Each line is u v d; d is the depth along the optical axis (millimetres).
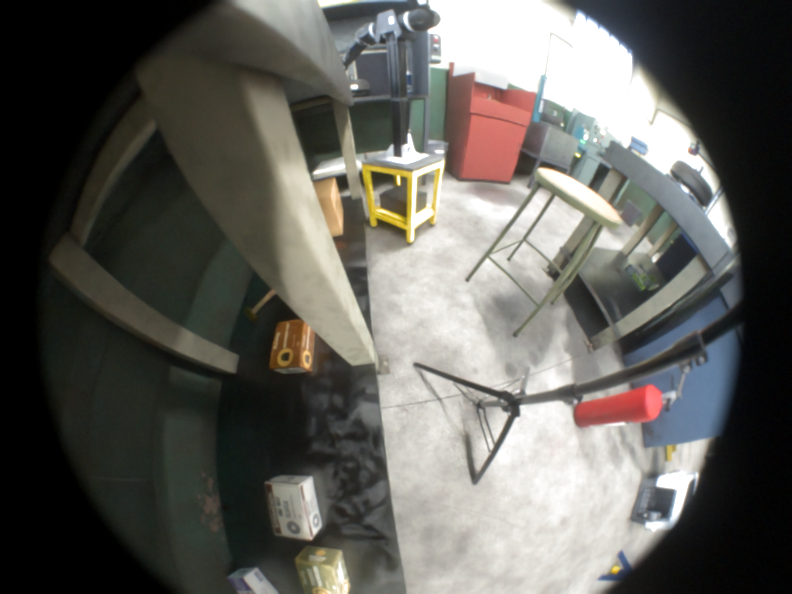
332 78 112
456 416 600
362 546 258
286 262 159
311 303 224
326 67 82
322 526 290
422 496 459
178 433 285
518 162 1839
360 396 486
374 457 398
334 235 877
